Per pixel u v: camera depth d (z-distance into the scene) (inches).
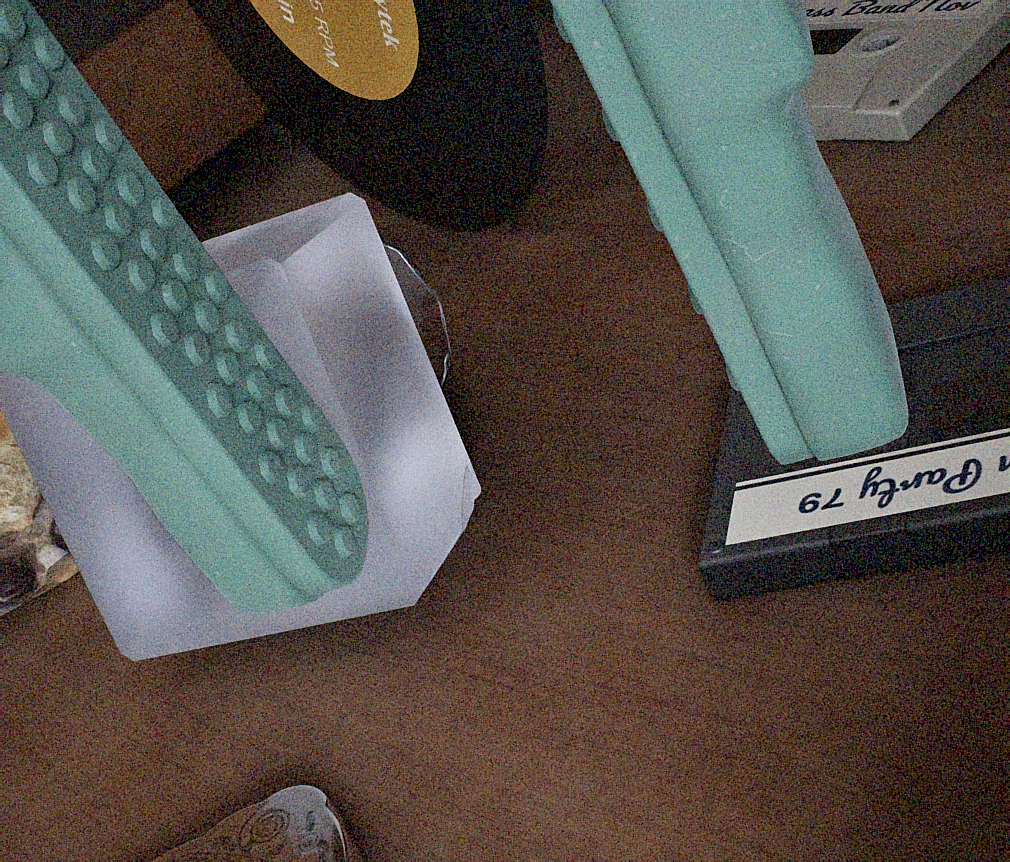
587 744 9.59
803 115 4.40
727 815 8.64
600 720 9.71
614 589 10.72
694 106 4.04
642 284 14.14
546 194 16.73
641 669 9.94
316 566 5.43
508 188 15.36
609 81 4.04
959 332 10.71
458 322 15.11
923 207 13.14
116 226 4.78
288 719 11.09
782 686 9.28
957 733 8.40
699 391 12.30
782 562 9.78
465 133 15.30
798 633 9.59
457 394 13.94
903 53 14.98
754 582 9.93
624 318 13.77
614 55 3.99
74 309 4.67
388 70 15.64
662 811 8.87
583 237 15.47
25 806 11.58
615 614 10.50
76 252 4.56
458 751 10.04
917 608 9.32
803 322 4.53
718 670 9.63
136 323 4.77
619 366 13.13
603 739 9.56
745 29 3.90
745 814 8.59
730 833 8.52
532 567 11.34
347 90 16.62
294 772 10.57
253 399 5.33
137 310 4.79
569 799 9.27
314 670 11.44
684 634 10.04
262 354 5.44
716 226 4.32
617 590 10.70
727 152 4.14
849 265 4.55
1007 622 8.91
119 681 12.45
